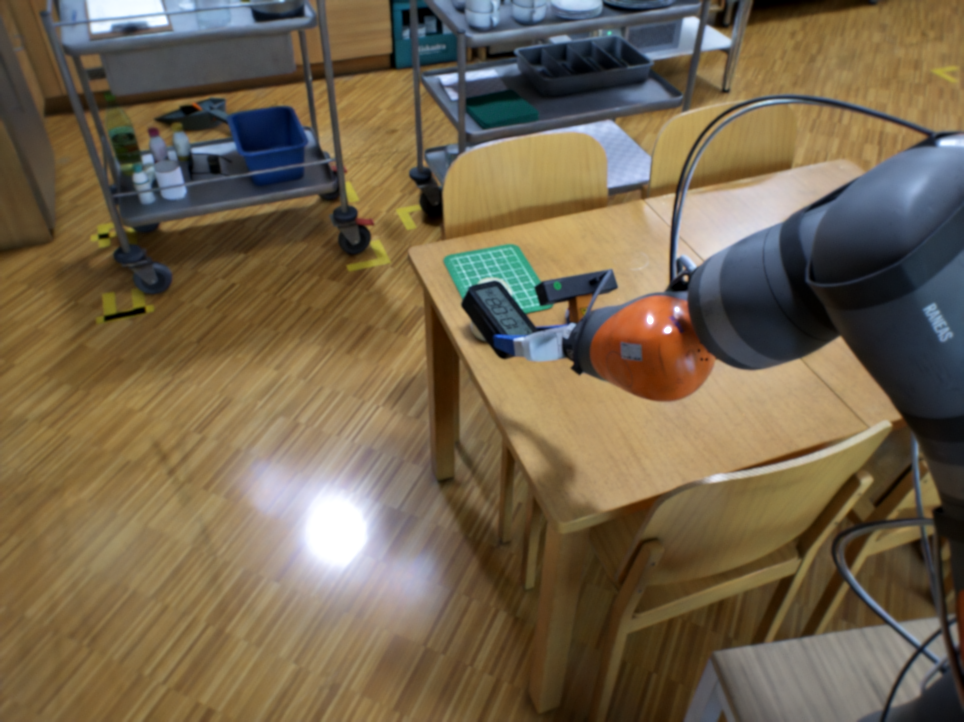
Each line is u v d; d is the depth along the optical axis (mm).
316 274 2964
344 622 1948
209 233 3148
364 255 3055
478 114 2629
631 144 3138
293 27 2443
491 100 2704
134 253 2712
